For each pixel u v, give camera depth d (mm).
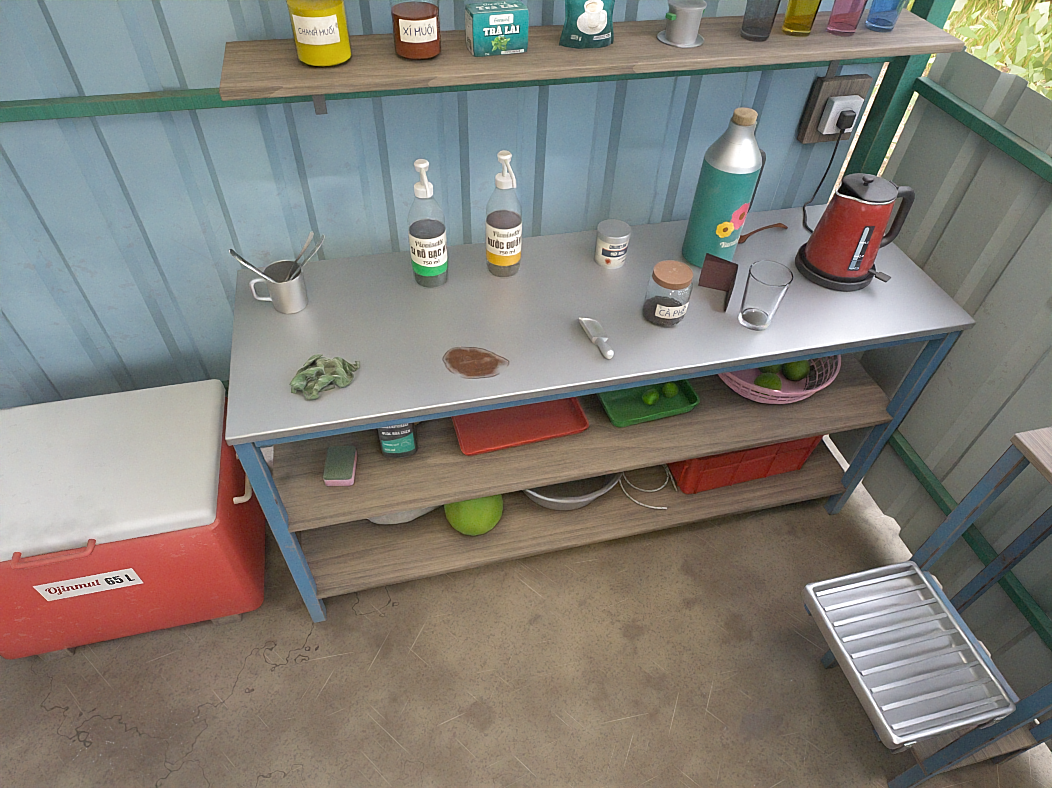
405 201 1639
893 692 1212
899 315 1514
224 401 1693
